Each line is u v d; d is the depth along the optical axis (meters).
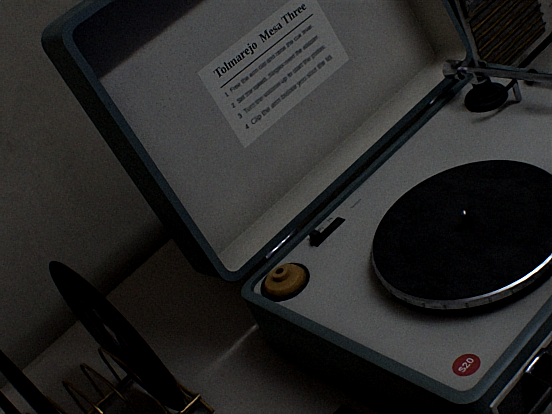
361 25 0.947
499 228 0.727
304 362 0.806
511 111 0.881
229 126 0.870
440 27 0.967
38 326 1.071
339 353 0.730
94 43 0.792
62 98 1.030
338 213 0.858
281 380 0.830
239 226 0.882
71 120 1.043
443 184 0.796
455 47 0.971
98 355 0.956
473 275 0.696
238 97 0.873
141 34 0.816
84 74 0.737
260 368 0.853
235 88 0.870
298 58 0.907
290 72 0.903
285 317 0.769
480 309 0.697
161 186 0.780
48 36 0.752
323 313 0.760
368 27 0.952
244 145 0.879
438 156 0.869
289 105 0.904
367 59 0.954
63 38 0.726
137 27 0.813
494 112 0.890
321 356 0.765
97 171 1.079
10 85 0.986
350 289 0.770
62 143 1.042
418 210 0.782
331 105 0.932
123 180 1.104
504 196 0.753
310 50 0.914
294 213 0.863
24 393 0.805
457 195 0.777
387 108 0.958
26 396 0.811
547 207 0.723
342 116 0.940
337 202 0.866
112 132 0.777
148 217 1.139
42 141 1.025
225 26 0.861
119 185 1.102
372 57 0.957
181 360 0.902
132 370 0.802
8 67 0.980
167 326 0.952
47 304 1.073
